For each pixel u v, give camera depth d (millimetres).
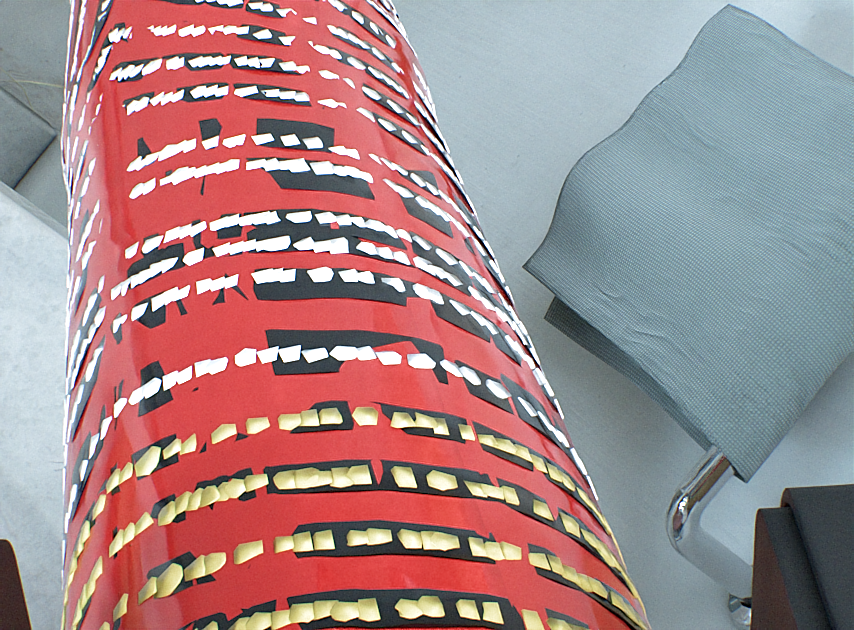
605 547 138
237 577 123
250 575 123
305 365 144
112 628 129
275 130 182
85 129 211
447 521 127
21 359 540
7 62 1381
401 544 124
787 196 666
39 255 530
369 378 142
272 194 170
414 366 145
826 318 620
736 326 643
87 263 182
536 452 143
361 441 135
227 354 148
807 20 859
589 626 123
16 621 117
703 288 665
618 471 771
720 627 677
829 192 650
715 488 626
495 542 126
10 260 526
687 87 758
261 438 136
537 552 128
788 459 702
